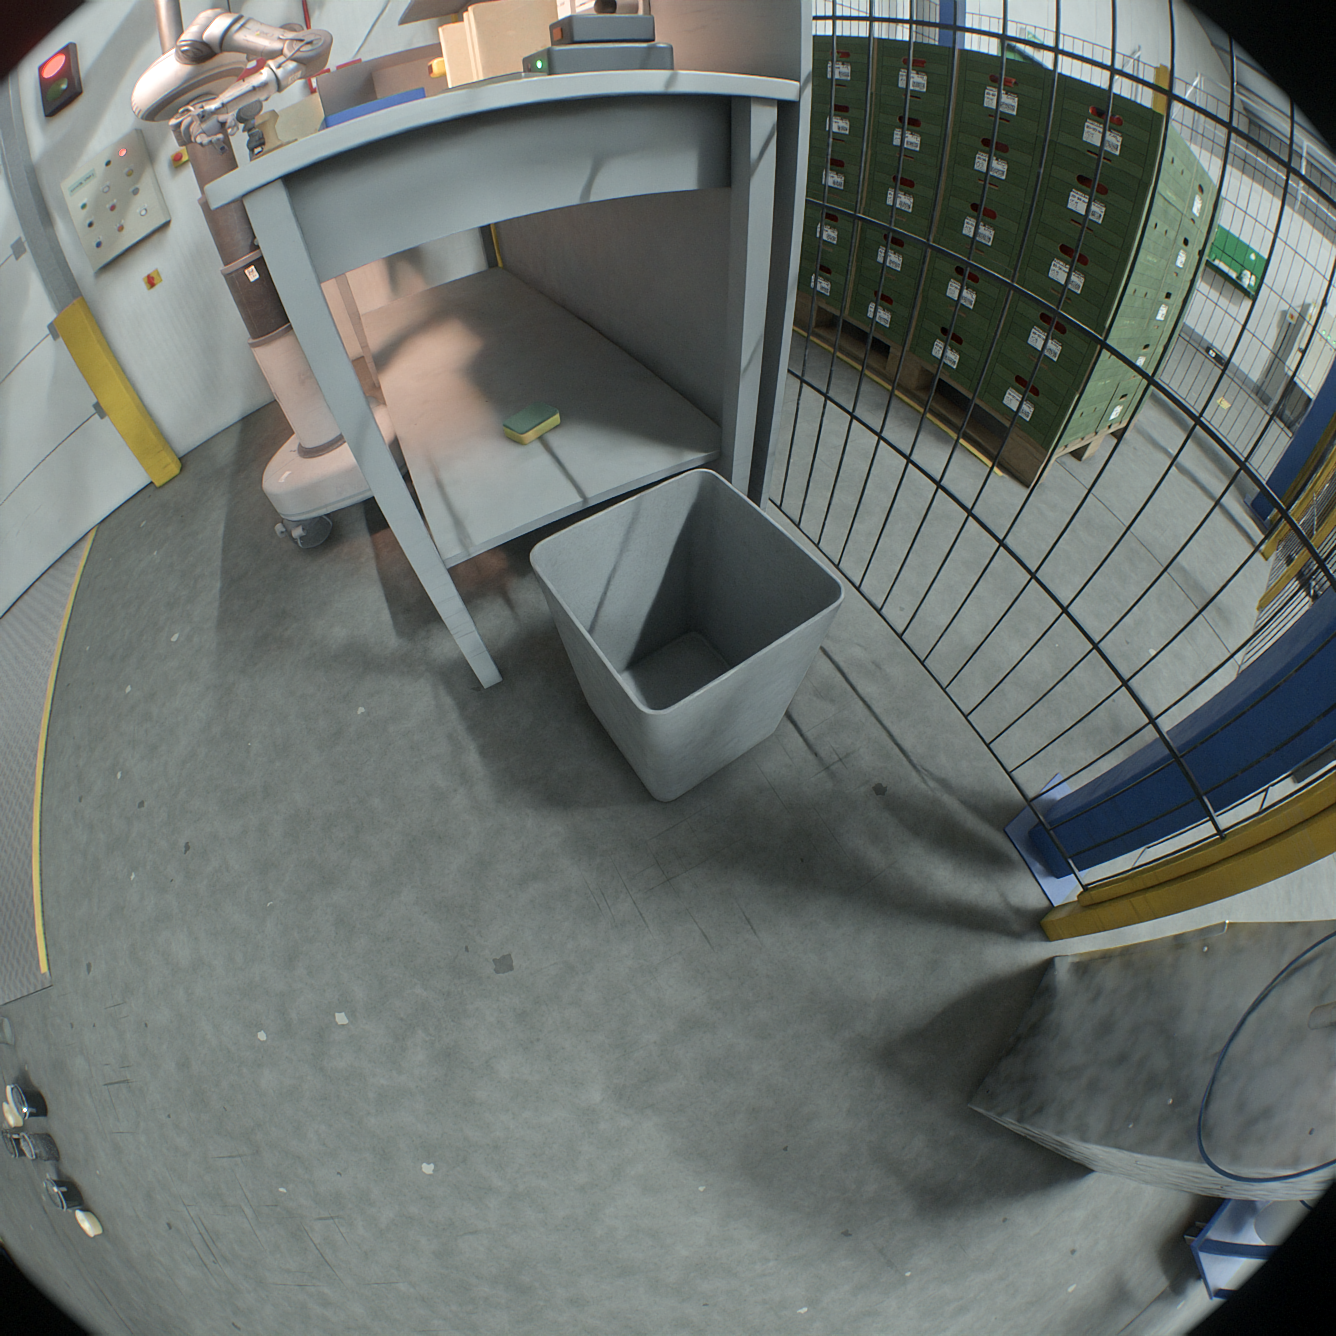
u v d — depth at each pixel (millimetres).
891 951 743
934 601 1093
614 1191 563
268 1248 403
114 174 592
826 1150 575
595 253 1025
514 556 1221
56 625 1306
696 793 913
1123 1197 335
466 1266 463
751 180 465
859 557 1166
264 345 832
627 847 871
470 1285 437
